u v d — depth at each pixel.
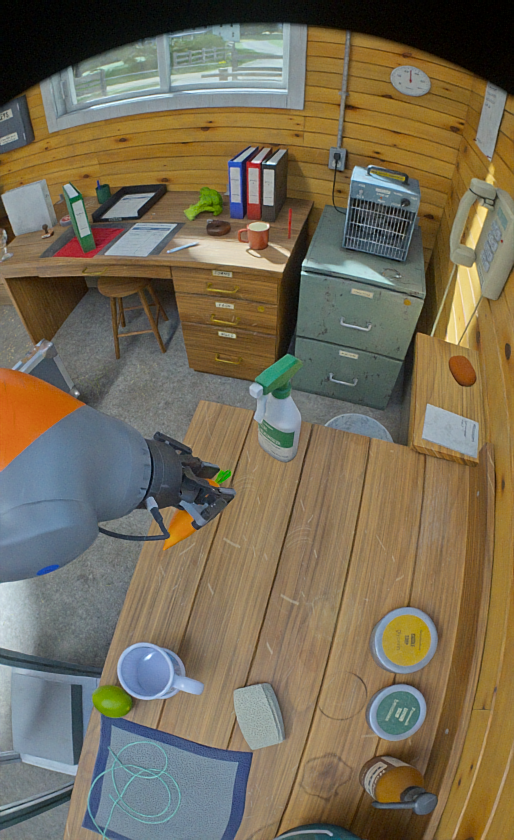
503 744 0.415
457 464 0.843
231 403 2.010
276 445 0.794
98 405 2.013
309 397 2.029
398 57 0.820
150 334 2.231
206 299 1.584
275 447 0.802
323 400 2.023
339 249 1.446
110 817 0.522
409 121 1.114
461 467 0.840
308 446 0.858
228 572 0.743
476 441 0.804
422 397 0.856
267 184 1.353
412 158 1.285
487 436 0.815
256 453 0.849
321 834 0.413
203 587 0.730
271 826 0.534
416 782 0.443
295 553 0.759
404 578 0.737
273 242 1.443
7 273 1.603
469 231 1.069
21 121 1.172
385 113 1.117
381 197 1.174
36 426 0.267
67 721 1.145
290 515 0.799
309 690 0.651
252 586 0.732
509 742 0.403
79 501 0.291
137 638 0.686
